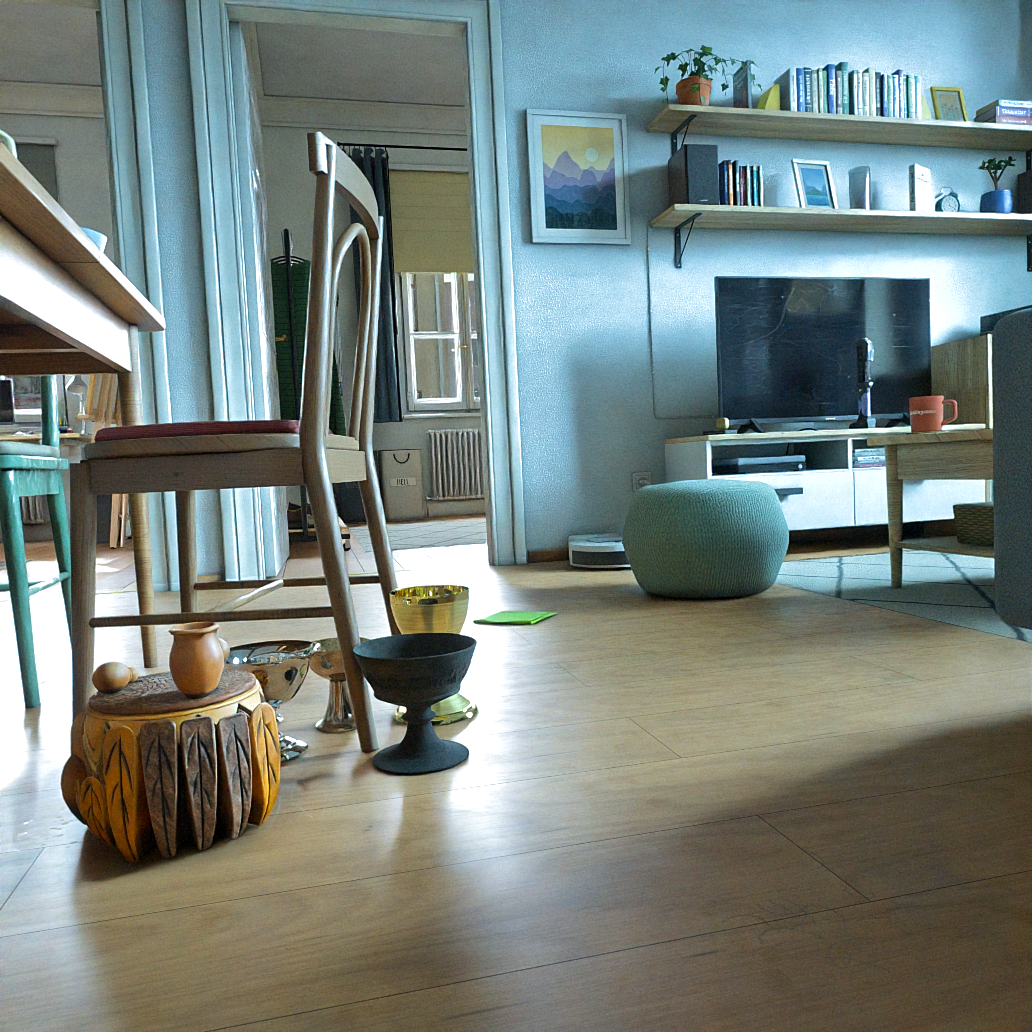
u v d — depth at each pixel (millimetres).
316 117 6650
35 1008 638
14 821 1000
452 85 6403
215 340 3038
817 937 682
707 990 621
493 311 3290
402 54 5890
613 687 1464
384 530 1504
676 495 2300
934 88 3623
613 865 820
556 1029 586
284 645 1262
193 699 918
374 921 739
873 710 1266
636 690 1438
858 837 854
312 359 1157
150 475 1179
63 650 2033
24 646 1510
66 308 1283
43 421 1820
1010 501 1198
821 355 3339
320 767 1134
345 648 1178
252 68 5959
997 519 1227
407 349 7066
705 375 3534
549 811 955
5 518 1502
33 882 843
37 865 880
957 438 2024
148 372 2998
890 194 3705
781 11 3536
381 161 6721
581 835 889
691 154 3240
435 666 1075
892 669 1495
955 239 3796
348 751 1194
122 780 852
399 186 6840
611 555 3010
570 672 1583
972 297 3833
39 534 6333
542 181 3308
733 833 877
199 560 3086
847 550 3290
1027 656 1540
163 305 3014
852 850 827
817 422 3673
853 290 3359
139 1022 616
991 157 3821
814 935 685
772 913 721
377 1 3127
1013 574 1201
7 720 1439
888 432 3238
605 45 3360
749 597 2318
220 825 924
